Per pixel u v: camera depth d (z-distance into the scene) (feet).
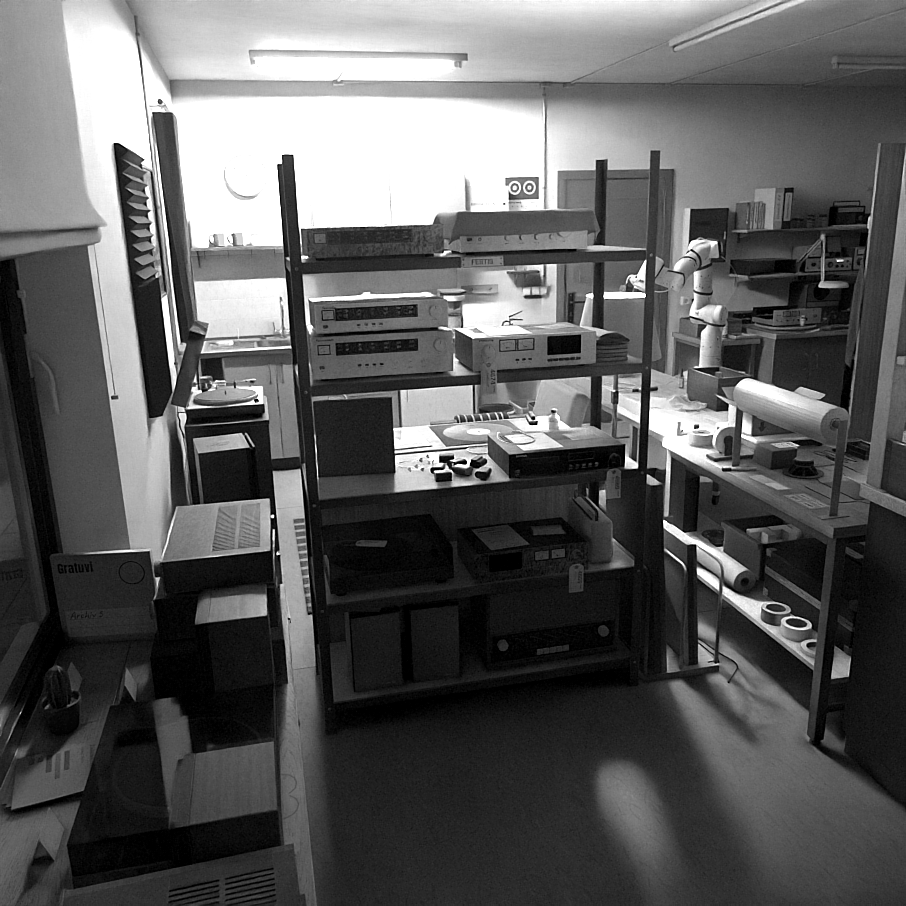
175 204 14.360
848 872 7.495
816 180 22.980
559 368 9.190
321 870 7.675
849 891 7.288
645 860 7.694
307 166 19.523
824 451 11.060
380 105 19.852
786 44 16.434
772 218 21.932
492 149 20.729
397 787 8.760
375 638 9.665
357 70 18.120
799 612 10.296
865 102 22.707
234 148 19.362
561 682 10.629
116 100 10.159
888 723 8.335
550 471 9.468
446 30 14.380
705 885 7.393
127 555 7.692
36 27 6.032
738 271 22.632
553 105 20.791
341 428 9.554
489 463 10.053
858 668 8.700
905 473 7.730
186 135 19.057
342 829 8.181
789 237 23.247
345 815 8.371
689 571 10.371
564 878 7.511
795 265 22.411
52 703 6.451
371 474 9.746
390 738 9.583
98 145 8.583
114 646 7.819
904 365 7.758
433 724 9.824
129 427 8.946
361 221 19.442
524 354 9.025
